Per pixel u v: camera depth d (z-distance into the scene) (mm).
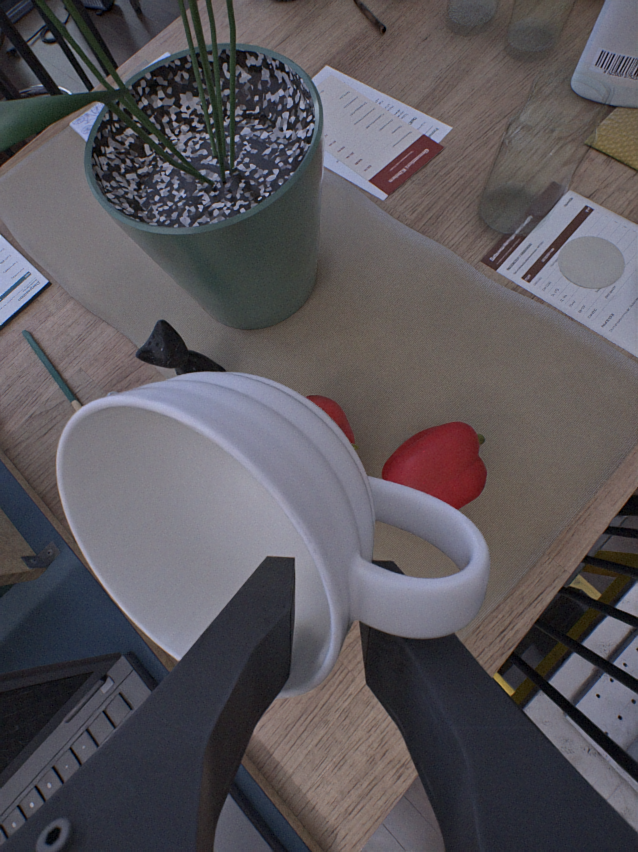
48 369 430
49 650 340
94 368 430
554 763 61
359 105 486
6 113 126
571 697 526
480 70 480
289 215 271
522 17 496
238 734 77
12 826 294
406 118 473
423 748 76
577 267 393
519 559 326
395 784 298
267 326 408
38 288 464
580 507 332
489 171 439
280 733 316
